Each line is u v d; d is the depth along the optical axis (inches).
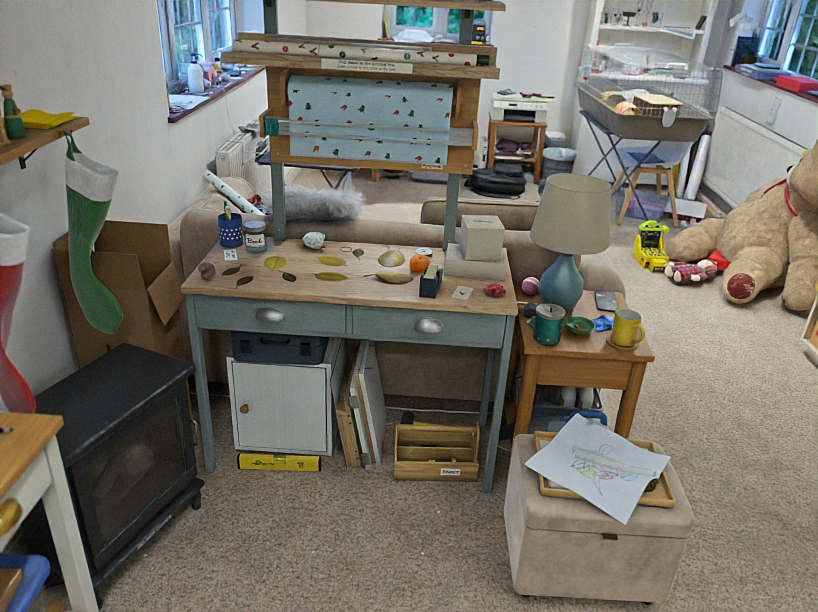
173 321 90.10
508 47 224.17
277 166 88.60
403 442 100.37
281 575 79.01
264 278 82.42
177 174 119.53
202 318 82.15
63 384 73.36
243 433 95.86
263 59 75.14
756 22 198.79
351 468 96.13
